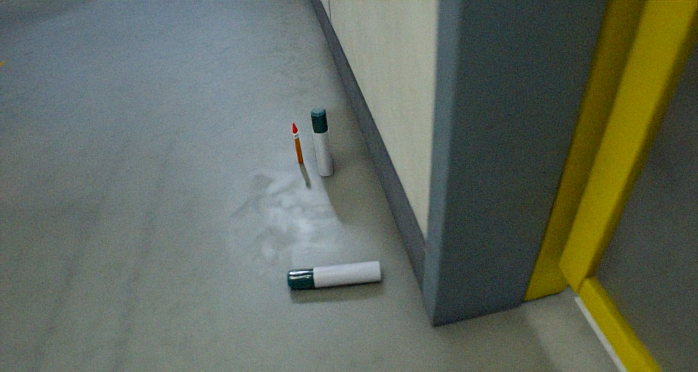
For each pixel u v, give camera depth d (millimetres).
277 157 992
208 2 1942
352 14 911
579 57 391
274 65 1356
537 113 425
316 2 1588
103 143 1103
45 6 2242
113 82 1383
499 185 480
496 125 425
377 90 798
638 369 448
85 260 796
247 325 672
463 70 379
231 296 715
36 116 1258
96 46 1663
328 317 674
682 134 360
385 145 820
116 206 908
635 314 460
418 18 484
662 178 392
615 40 391
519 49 375
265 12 1753
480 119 417
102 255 803
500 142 440
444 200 480
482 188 477
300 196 888
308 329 661
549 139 450
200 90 1274
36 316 705
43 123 1220
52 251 820
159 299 719
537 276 622
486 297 621
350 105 1137
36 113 1273
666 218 395
